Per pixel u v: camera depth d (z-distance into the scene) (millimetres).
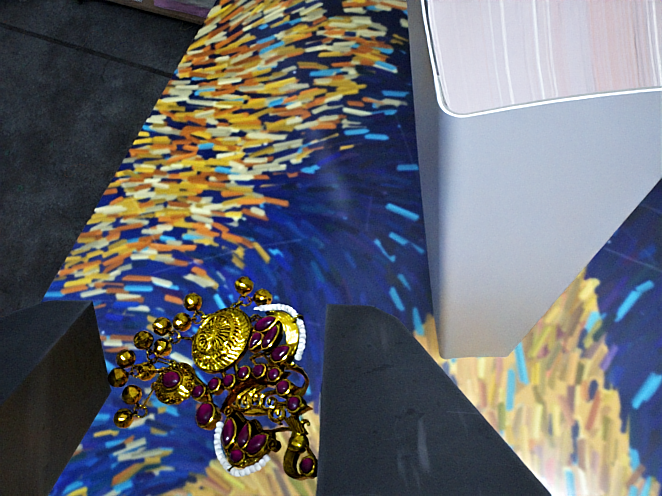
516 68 68
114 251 342
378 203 315
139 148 363
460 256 120
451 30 71
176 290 325
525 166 81
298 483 277
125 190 355
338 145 332
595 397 261
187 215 339
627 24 67
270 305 121
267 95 354
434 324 287
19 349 101
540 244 114
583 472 252
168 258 332
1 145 1614
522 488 72
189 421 298
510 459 77
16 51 1723
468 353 265
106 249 344
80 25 1700
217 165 346
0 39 1755
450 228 104
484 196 90
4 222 1523
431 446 79
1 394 89
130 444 301
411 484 73
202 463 290
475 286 145
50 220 1493
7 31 1760
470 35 71
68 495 300
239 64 367
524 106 66
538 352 272
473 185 86
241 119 353
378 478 73
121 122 1547
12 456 90
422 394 90
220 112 358
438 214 104
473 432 82
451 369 278
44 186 1533
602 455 253
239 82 362
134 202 350
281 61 361
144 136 365
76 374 112
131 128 1533
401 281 298
